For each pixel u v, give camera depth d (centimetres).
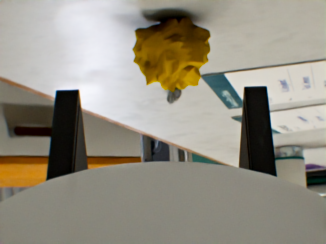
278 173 102.8
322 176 142.4
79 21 42.6
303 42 51.0
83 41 46.5
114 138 246.5
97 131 243.0
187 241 9.7
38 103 231.9
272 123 82.6
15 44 45.9
